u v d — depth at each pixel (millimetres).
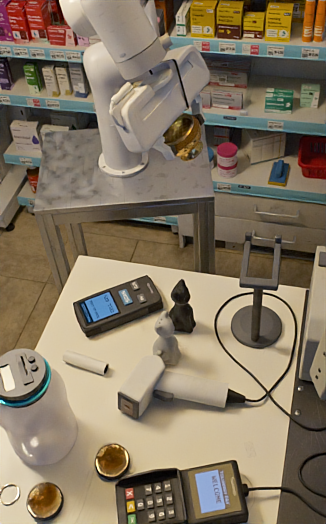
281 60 2204
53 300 2419
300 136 2394
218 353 1066
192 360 1059
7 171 2767
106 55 1277
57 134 1616
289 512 866
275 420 974
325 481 893
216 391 976
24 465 946
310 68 2199
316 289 953
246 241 995
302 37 1858
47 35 2082
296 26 1938
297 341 1073
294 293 1147
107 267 1218
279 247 982
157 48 883
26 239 2662
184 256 2541
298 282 2411
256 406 992
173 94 937
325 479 895
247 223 2351
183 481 881
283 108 2069
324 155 2297
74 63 2121
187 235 2481
